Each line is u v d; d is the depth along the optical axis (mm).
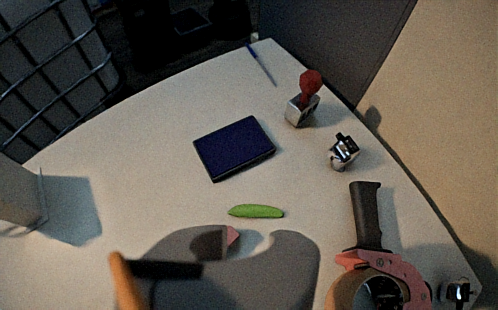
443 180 323
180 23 1865
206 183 334
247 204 313
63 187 322
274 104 402
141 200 319
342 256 280
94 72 989
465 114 241
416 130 338
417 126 333
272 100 406
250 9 2171
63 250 275
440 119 285
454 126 266
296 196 328
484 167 239
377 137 435
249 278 73
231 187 333
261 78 431
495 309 257
